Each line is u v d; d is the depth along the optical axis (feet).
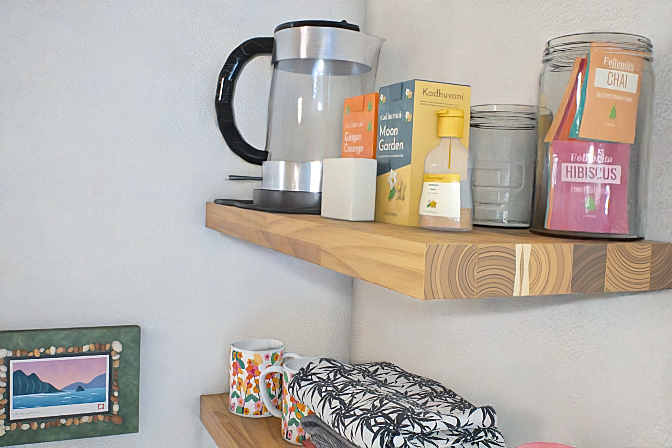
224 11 3.221
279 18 3.341
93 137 3.011
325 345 3.581
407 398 2.243
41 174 2.930
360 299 3.529
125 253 3.108
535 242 1.590
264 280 3.408
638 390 1.896
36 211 2.933
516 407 2.380
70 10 2.930
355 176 2.104
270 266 3.417
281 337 3.470
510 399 2.411
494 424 2.057
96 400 3.040
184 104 3.173
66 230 2.991
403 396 2.264
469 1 2.677
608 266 1.662
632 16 1.935
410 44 3.098
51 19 2.900
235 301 3.351
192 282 3.252
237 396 3.028
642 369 1.886
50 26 2.901
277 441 2.762
